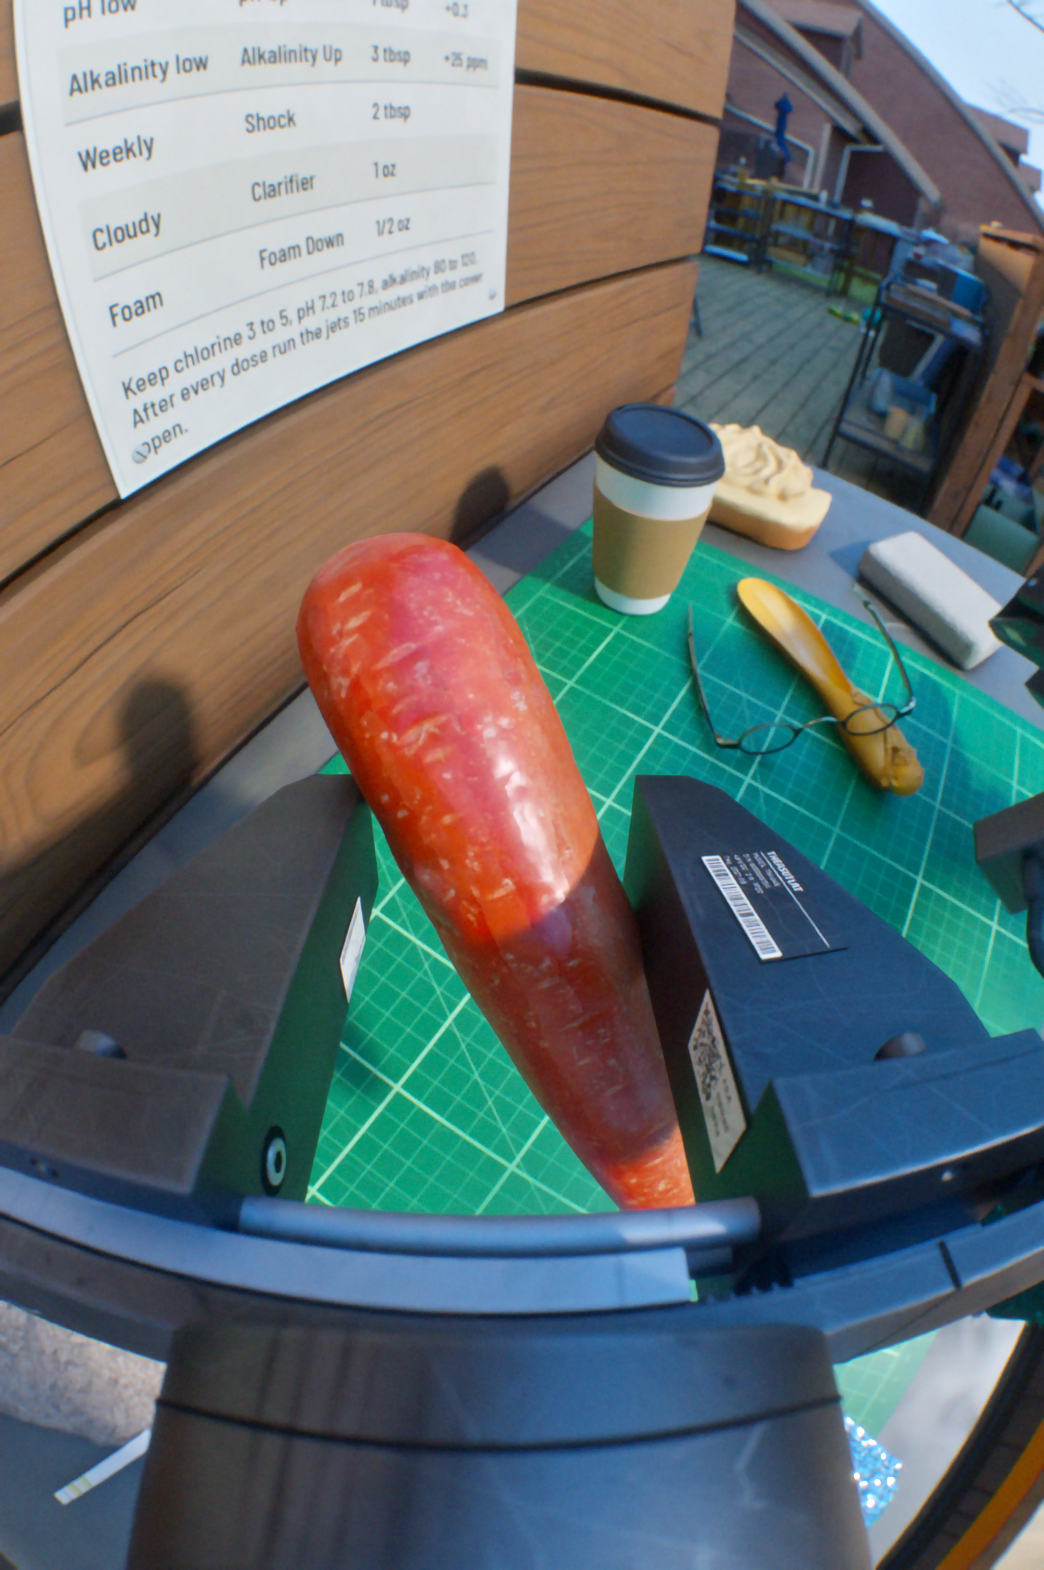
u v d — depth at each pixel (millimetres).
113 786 253
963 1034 59
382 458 305
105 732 237
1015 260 1341
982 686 350
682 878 90
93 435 170
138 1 74
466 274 272
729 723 317
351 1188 190
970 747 315
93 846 255
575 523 419
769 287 4492
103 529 196
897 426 1966
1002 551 1832
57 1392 117
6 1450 92
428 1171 196
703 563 395
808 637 349
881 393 2052
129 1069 50
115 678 230
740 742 296
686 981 81
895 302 1555
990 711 333
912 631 376
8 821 207
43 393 146
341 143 169
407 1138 202
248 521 253
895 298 1545
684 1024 80
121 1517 87
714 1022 68
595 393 465
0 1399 106
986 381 1486
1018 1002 227
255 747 303
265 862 93
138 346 163
